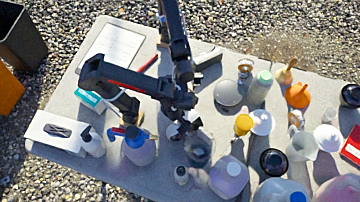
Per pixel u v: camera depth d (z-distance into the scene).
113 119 1.268
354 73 2.176
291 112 1.201
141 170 1.172
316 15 2.420
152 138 0.986
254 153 1.190
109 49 1.419
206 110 1.275
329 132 1.109
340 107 1.265
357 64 2.210
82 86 0.920
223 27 2.389
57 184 1.887
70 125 1.182
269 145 1.202
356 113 1.251
